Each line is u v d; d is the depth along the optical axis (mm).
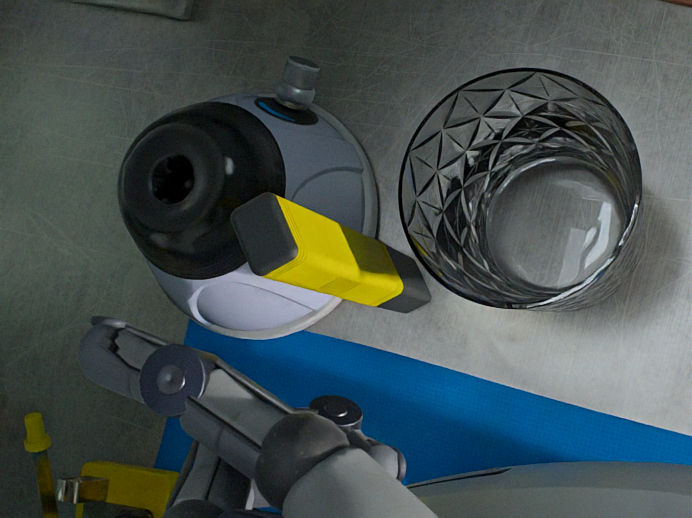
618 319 430
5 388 535
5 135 557
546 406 436
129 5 530
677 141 431
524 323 444
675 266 425
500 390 443
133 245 519
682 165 429
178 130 418
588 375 432
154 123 428
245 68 509
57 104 547
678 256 425
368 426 461
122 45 537
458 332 454
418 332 460
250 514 217
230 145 414
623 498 305
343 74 490
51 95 549
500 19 466
